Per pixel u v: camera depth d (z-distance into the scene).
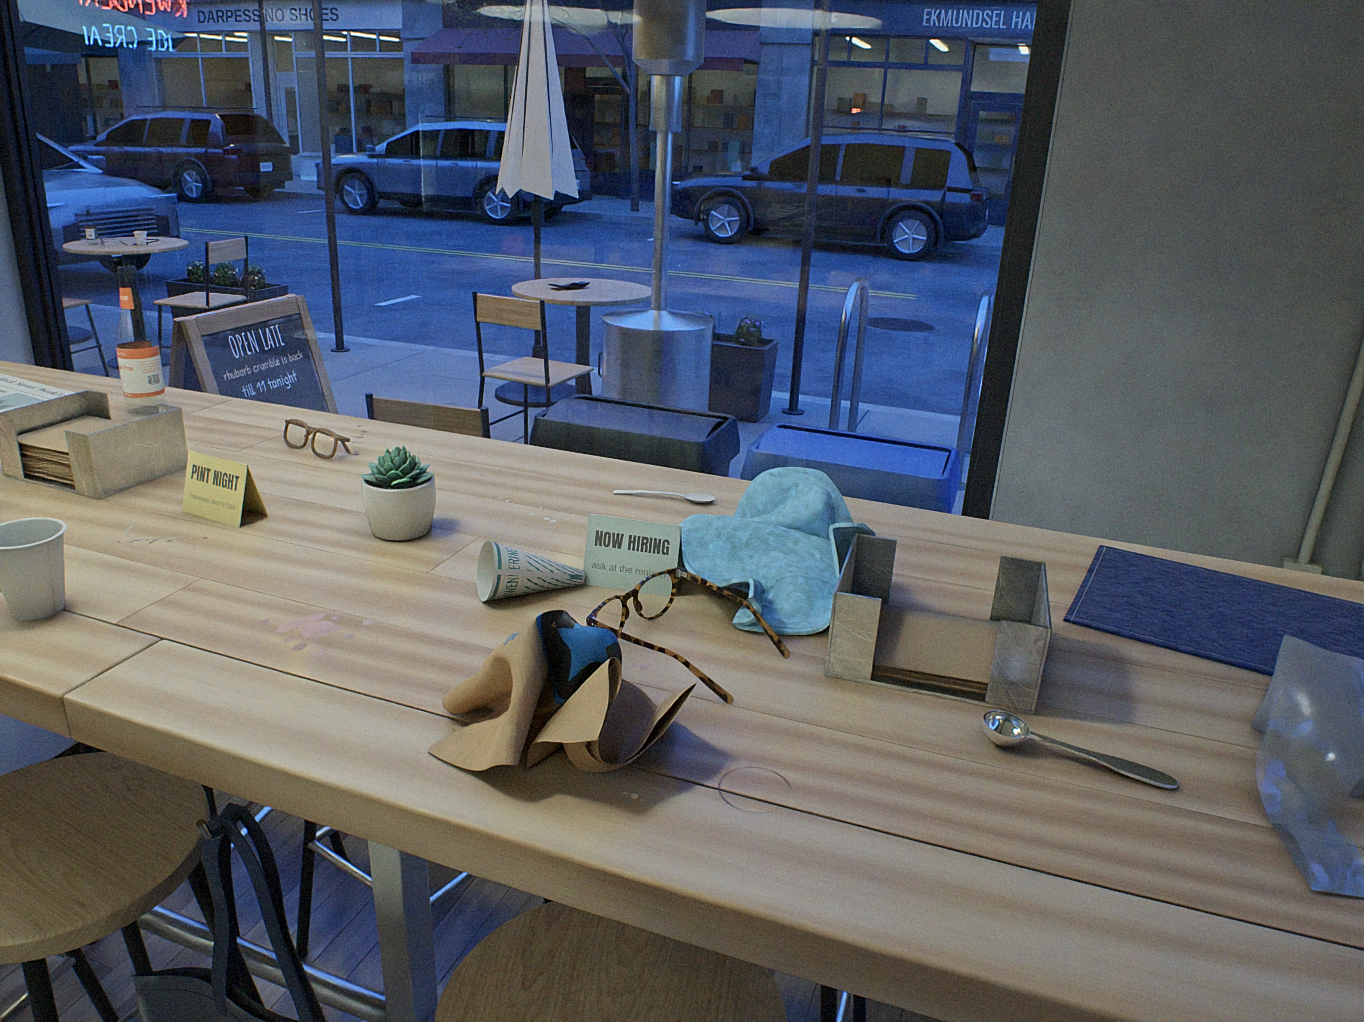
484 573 1.020
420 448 1.437
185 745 0.760
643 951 0.972
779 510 1.119
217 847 0.841
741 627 0.961
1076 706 0.857
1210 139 1.439
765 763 0.762
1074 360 1.611
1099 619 1.008
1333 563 1.571
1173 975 0.576
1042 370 1.633
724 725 0.808
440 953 1.889
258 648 0.887
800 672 0.893
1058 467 1.676
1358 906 0.633
